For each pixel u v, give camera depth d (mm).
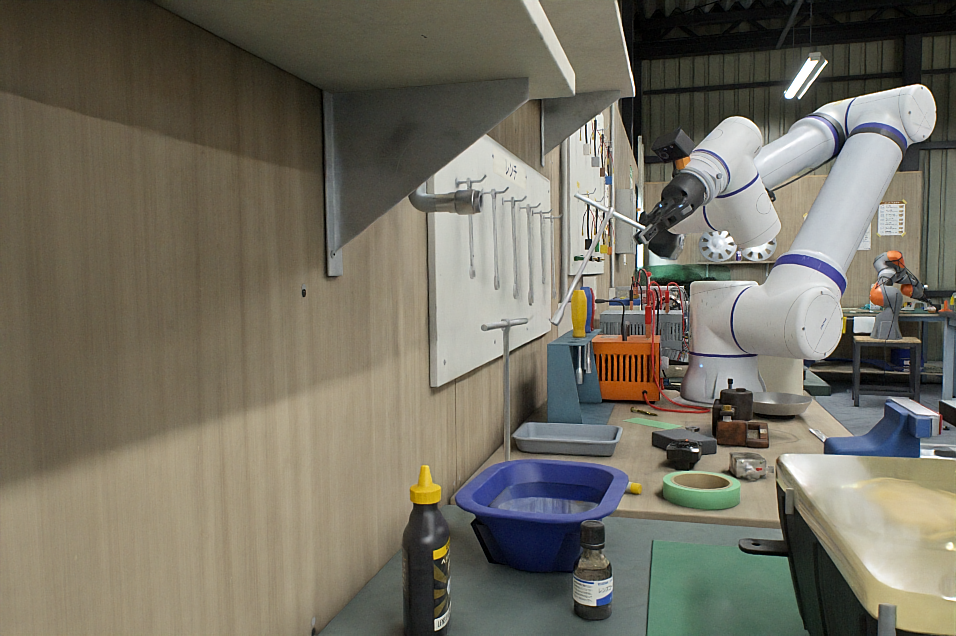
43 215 372
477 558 821
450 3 451
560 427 1395
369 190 670
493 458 1260
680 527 912
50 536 377
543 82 643
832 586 469
